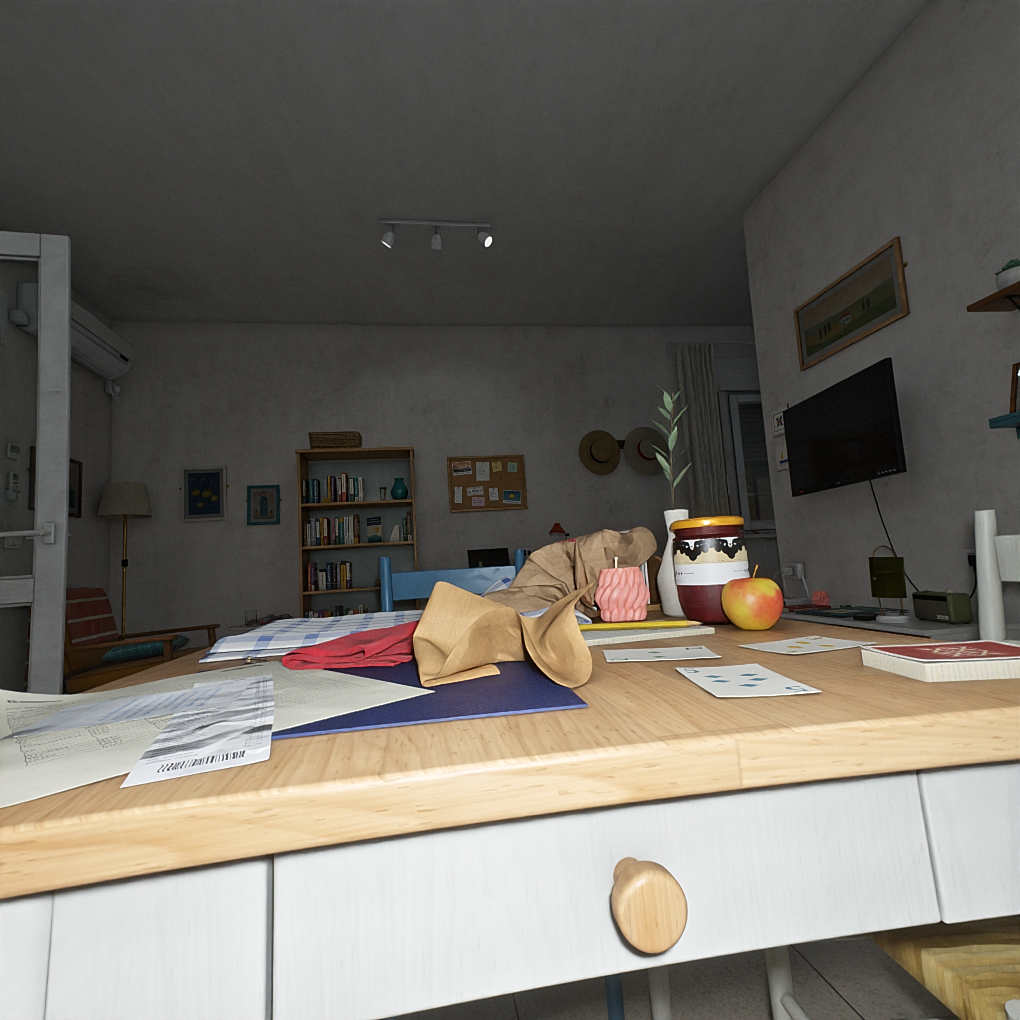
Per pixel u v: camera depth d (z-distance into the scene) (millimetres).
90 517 3798
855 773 265
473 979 263
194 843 221
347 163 2744
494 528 4442
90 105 2375
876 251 2389
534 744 262
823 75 2442
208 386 4240
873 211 2421
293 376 4343
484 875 269
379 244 3412
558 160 2808
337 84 2318
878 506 2445
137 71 2232
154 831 219
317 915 256
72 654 3133
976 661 341
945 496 2144
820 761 263
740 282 4185
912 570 2297
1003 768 318
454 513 4408
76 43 2119
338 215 3124
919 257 2216
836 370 2648
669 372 4831
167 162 2691
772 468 3141
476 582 1480
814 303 2764
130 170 2733
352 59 2214
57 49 2140
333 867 260
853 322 2530
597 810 280
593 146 2732
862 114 2469
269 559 4161
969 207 2026
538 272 3843
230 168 2743
